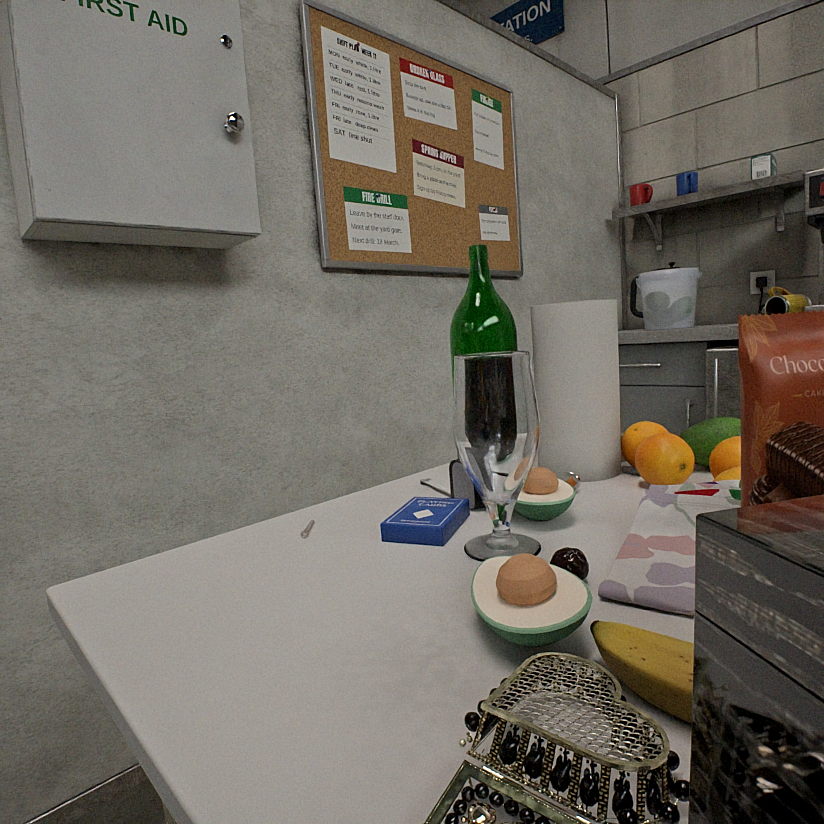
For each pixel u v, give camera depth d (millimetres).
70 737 930
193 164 885
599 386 669
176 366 1036
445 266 1522
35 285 868
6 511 854
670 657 260
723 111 2000
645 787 199
